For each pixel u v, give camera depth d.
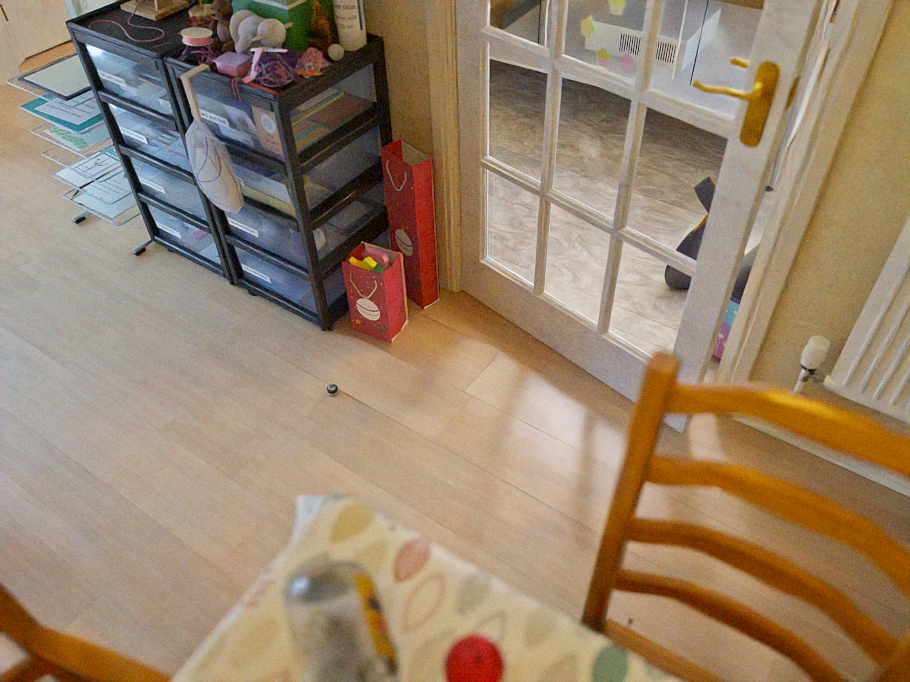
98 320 2.359
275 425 2.042
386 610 0.854
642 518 0.989
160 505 1.869
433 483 1.897
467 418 2.045
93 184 2.521
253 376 2.174
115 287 2.472
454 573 0.883
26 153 3.093
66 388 2.157
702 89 1.351
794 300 1.724
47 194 2.873
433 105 1.981
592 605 1.130
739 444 1.963
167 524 1.830
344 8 1.818
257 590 0.875
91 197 2.619
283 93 1.713
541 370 2.166
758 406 0.789
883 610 1.638
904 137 1.382
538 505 1.845
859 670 1.549
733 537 0.934
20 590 1.716
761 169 1.409
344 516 0.940
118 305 2.408
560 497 1.860
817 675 0.970
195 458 1.969
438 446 1.980
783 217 1.596
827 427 0.761
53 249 2.626
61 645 0.959
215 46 1.902
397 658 0.755
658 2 1.395
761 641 1.001
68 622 1.659
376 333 2.261
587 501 1.850
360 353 2.231
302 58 1.797
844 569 1.708
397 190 2.101
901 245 1.428
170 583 1.719
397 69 2.003
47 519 1.848
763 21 1.265
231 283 2.447
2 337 2.314
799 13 1.216
